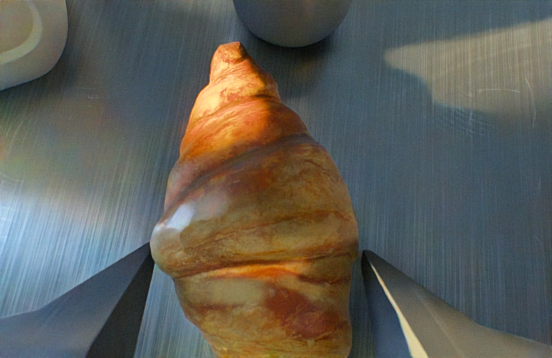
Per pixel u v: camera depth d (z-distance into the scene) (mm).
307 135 137
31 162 159
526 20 183
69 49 173
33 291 146
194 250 117
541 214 158
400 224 156
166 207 132
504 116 169
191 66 172
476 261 153
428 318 99
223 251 114
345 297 129
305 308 115
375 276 123
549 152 165
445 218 157
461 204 158
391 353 107
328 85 171
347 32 179
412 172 162
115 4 180
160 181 158
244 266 116
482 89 173
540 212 158
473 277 151
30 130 162
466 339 92
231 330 116
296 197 115
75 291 105
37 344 84
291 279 118
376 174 161
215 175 119
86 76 169
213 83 143
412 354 93
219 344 122
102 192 156
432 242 154
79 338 87
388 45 177
